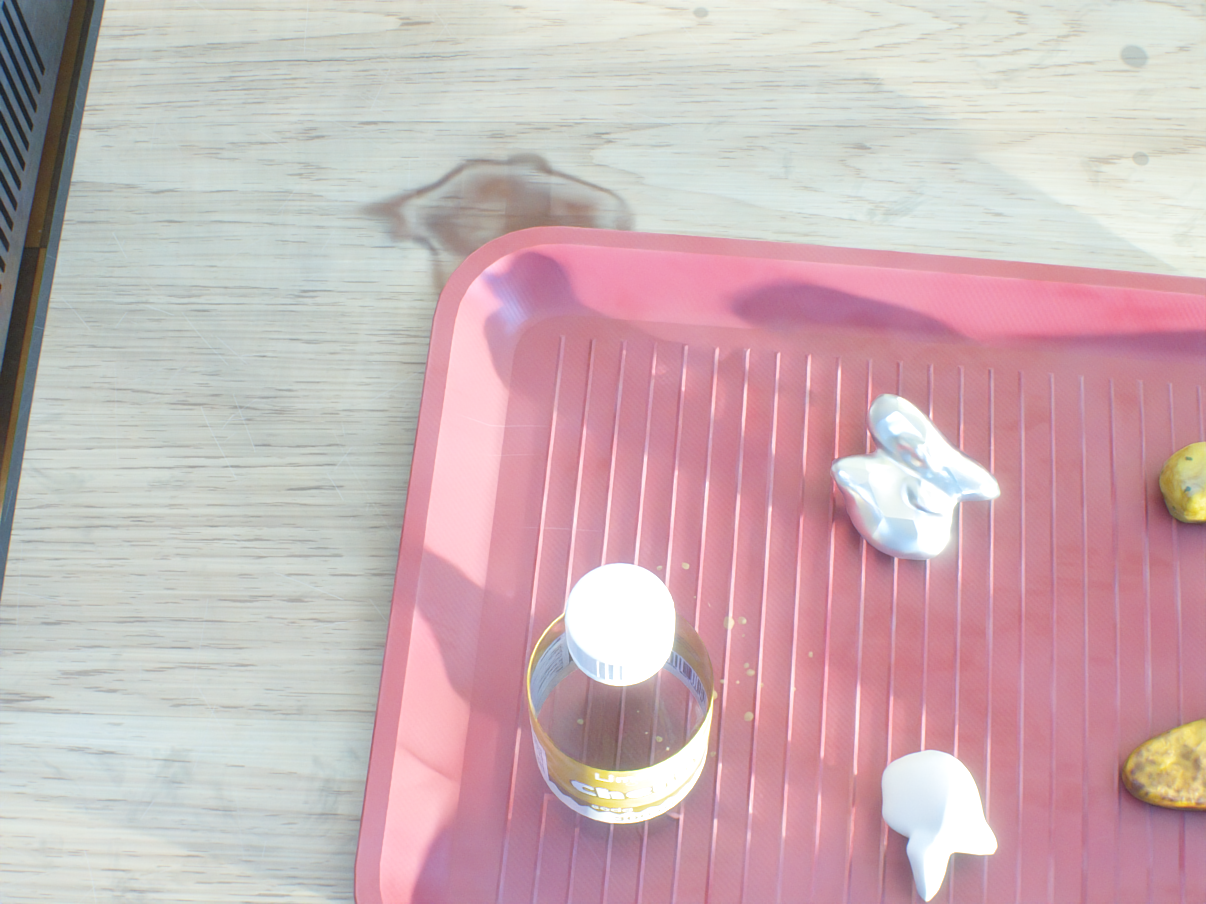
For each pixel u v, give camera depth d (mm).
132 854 669
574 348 750
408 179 789
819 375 743
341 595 711
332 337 758
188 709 692
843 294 748
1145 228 773
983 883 655
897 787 645
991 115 798
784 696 687
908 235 773
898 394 738
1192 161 787
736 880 659
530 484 726
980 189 782
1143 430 730
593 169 790
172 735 688
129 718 691
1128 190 781
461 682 691
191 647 703
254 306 765
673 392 741
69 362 756
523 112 803
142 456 737
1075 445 728
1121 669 688
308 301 765
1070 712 682
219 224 782
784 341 750
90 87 815
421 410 721
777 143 794
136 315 764
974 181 784
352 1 831
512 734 683
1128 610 698
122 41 825
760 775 675
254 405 746
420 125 801
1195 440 728
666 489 723
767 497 721
